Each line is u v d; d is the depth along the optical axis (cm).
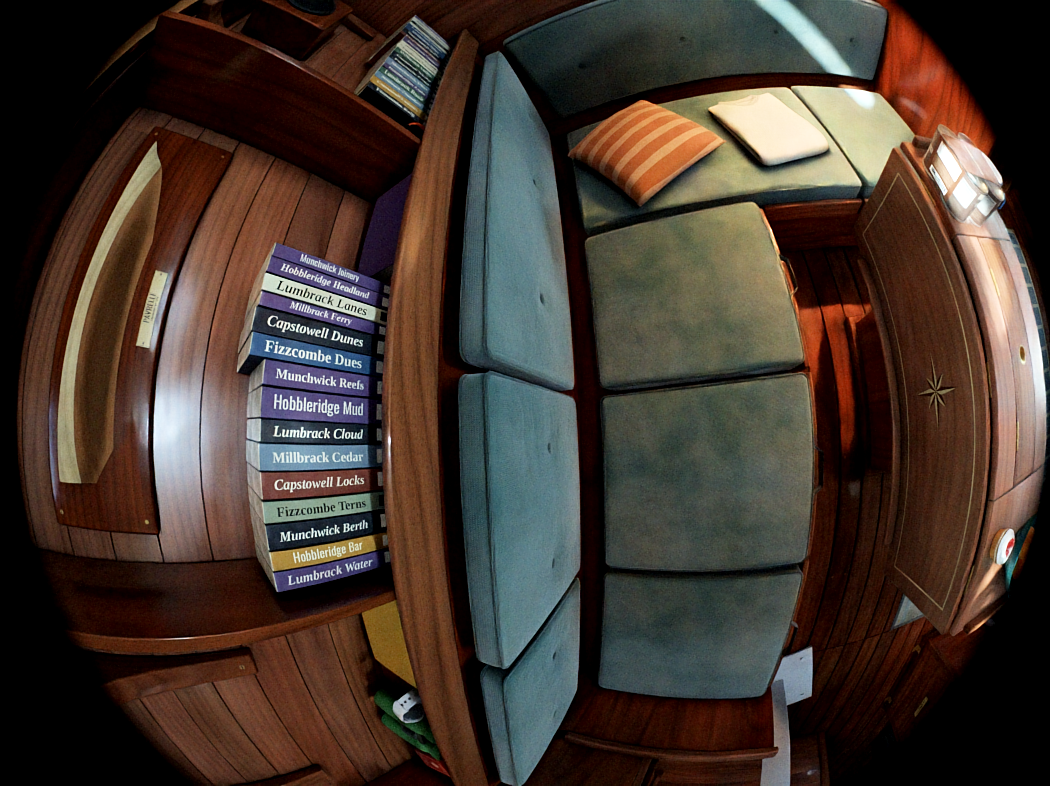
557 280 70.3
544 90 75.5
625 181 70.6
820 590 59.6
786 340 53.0
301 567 23.3
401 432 32.7
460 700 29.1
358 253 50.4
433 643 29.3
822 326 76.1
